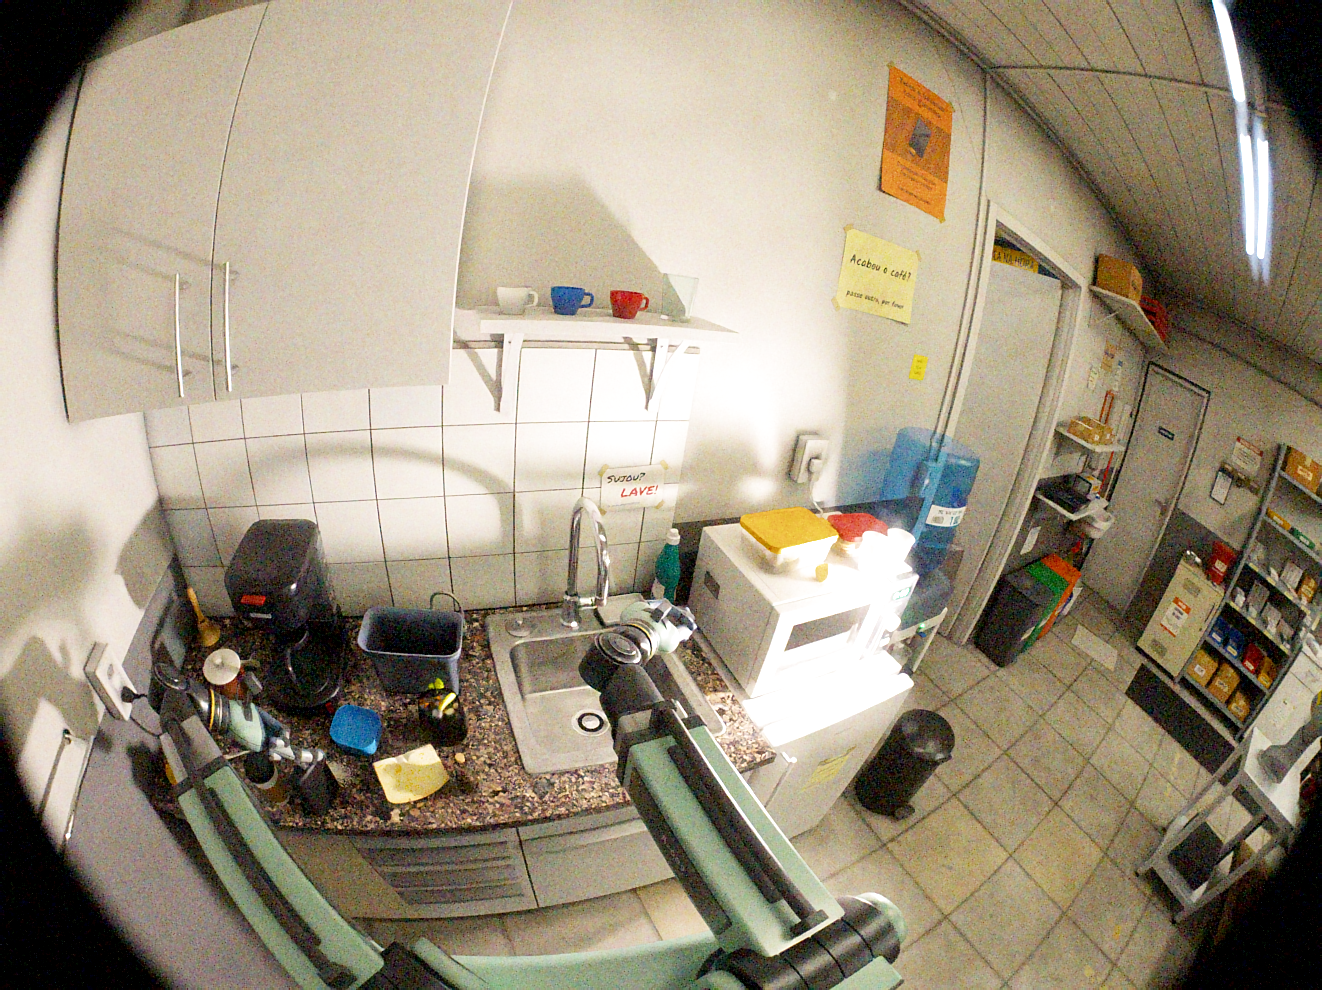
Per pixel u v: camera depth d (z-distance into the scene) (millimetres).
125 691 367
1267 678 1202
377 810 602
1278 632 1260
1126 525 2972
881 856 1366
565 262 916
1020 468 2230
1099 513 2686
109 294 306
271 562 662
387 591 1030
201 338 434
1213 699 1647
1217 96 336
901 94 993
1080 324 1862
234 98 302
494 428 993
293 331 508
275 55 301
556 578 1206
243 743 393
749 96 882
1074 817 1333
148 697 296
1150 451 2725
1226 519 1953
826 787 1271
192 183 328
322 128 402
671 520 1272
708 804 390
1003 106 1133
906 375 1420
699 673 1088
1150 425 2708
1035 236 1435
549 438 1053
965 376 1536
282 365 517
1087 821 1284
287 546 713
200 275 397
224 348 431
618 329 834
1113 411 2474
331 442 848
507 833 751
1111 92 715
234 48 255
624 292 907
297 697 711
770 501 1394
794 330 1193
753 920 281
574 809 722
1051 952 733
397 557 1010
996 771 1700
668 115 847
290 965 133
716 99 862
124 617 457
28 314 173
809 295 1167
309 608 704
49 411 261
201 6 246
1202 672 1822
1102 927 724
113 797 241
